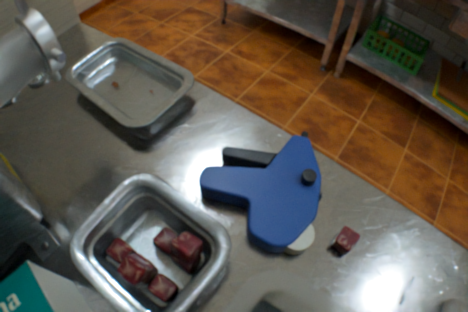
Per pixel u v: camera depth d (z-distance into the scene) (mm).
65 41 663
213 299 373
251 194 417
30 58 314
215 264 336
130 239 411
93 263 349
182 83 539
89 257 350
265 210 405
